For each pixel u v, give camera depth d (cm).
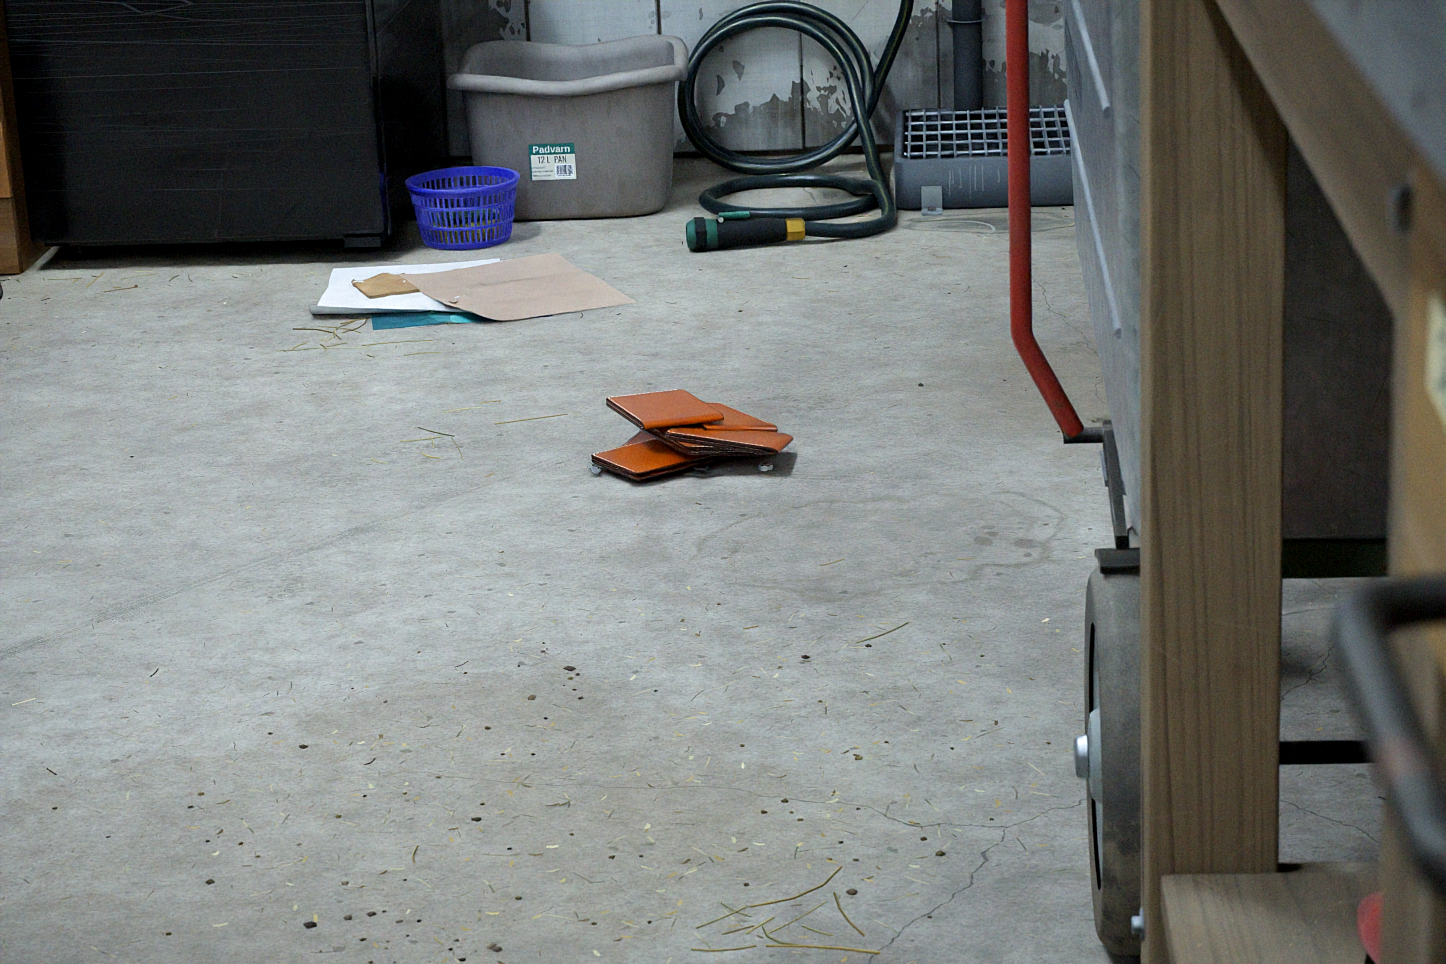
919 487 297.3
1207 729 163.1
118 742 243.6
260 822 227.5
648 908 210.8
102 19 387.4
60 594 278.1
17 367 354.3
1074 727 238.3
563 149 410.6
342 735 243.0
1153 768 164.0
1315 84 91.0
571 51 433.0
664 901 211.7
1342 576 178.1
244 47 387.4
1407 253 68.3
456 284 382.1
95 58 389.0
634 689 249.8
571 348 351.9
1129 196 170.5
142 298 383.4
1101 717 188.7
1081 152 221.6
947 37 441.8
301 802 230.7
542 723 243.7
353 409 331.7
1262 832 164.8
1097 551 198.3
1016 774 230.0
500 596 272.6
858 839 220.1
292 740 242.5
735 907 210.3
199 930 210.4
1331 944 156.7
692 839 221.3
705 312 365.0
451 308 371.1
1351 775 227.2
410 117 415.7
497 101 408.7
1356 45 53.1
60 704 252.0
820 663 253.6
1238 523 159.4
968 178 409.9
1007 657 253.1
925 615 263.4
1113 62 168.6
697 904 211.0
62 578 282.3
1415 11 46.5
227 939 208.9
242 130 390.8
